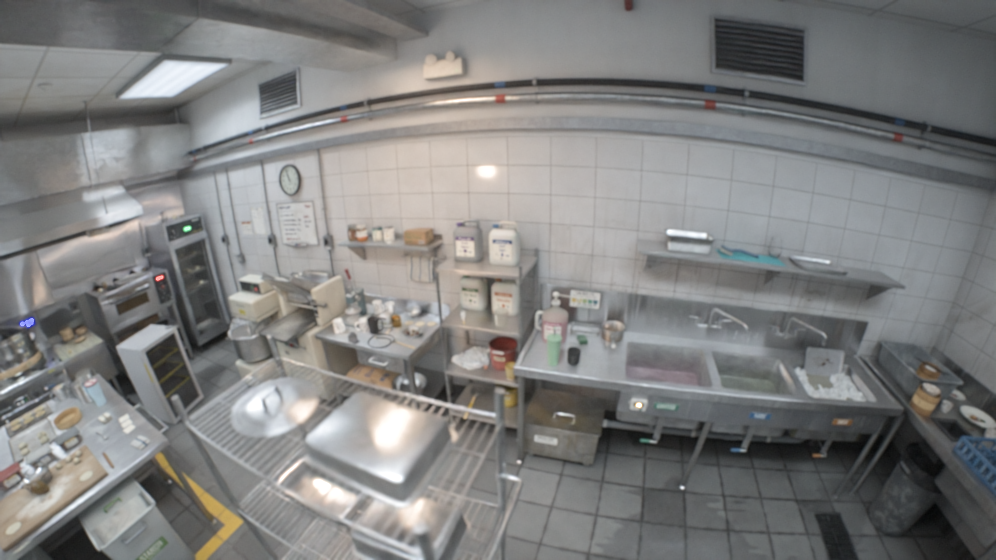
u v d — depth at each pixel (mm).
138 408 2823
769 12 1482
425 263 2885
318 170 2997
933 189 1423
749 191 1968
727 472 2253
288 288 2930
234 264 3959
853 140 1568
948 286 1553
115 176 2687
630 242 2381
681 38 1755
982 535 786
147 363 2424
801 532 1648
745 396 1775
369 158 2786
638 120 2019
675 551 1757
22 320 2130
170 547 1338
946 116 1236
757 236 2049
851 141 1576
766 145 1783
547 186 2428
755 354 2190
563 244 2547
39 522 869
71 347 2423
